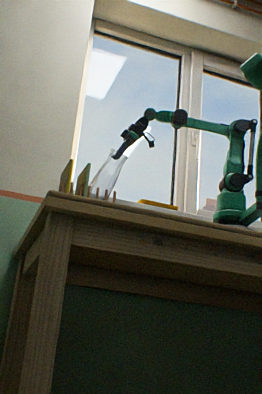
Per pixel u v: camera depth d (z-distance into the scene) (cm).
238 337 185.7
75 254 154.2
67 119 191.7
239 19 241.9
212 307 186.1
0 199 172.4
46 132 186.8
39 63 195.7
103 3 225.1
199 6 235.7
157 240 122.0
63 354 162.4
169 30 238.3
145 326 174.9
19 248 153.5
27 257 153.1
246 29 241.3
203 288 180.6
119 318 172.7
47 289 108.1
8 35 195.1
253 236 128.1
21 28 198.2
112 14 231.4
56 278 109.6
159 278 176.1
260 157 141.4
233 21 240.1
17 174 177.5
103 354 166.8
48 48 199.4
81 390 160.6
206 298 179.7
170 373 172.4
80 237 115.6
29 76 192.3
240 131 159.0
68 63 200.3
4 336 158.2
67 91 195.8
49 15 204.9
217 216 148.9
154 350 173.2
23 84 190.2
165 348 174.8
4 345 154.0
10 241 168.8
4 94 186.1
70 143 188.7
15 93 187.8
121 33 236.6
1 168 176.2
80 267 167.7
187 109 235.0
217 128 163.7
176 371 173.4
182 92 237.3
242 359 183.3
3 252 166.8
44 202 112.1
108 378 164.8
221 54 251.9
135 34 239.3
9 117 183.7
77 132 211.0
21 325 152.7
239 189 152.3
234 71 250.2
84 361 164.0
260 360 185.6
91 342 166.8
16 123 183.9
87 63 224.4
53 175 182.0
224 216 147.0
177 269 161.2
